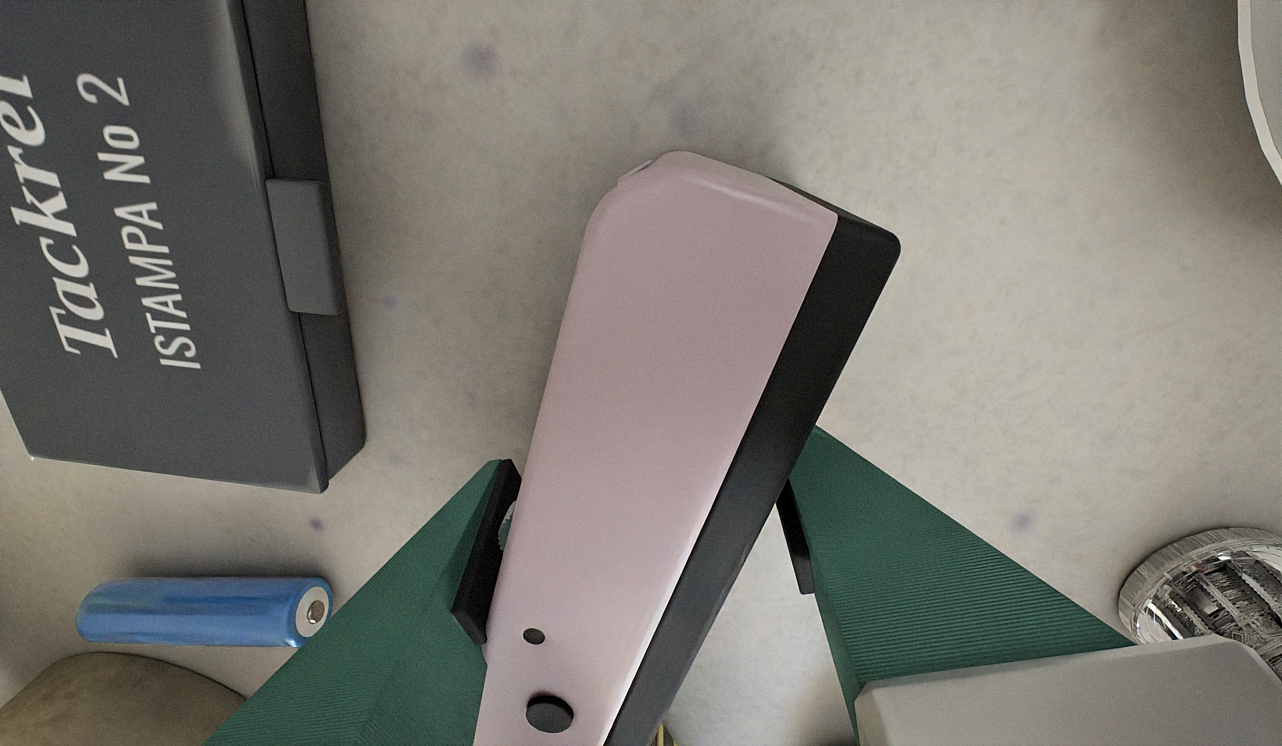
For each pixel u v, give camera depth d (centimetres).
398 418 13.4
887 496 6.4
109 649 18.4
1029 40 9.1
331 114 10.7
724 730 16.8
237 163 9.3
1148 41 9.0
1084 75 9.2
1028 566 13.3
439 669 6.9
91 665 17.9
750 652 15.4
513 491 9.8
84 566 16.8
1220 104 9.2
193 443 11.8
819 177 10.3
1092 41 9.0
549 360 12.4
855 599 5.2
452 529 8.4
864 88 9.6
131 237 10.0
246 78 8.8
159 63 8.7
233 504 15.1
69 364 11.3
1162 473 12.0
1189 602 12.3
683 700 16.4
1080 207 10.0
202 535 15.7
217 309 10.4
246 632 14.4
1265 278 10.2
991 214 10.2
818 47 9.5
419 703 6.4
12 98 9.2
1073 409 11.6
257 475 12.0
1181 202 9.9
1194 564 12.2
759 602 14.6
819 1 9.2
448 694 6.9
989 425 11.9
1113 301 10.6
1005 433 12.0
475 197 11.1
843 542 5.9
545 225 11.2
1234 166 9.5
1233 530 12.2
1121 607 13.3
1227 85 9.1
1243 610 11.5
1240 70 9.0
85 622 15.0
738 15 9.4
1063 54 9.2
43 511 16.0
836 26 9.3
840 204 10.5
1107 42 9.0
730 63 9.7
